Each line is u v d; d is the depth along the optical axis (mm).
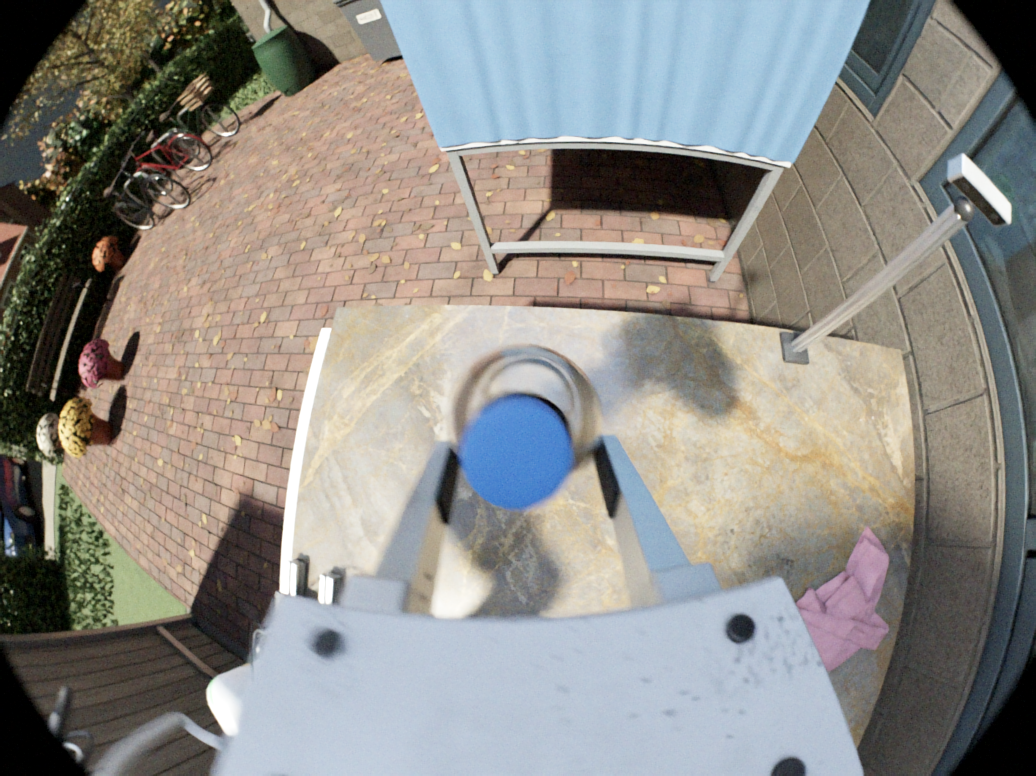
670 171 1739
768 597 52
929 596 322
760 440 513
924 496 423
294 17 2198
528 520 535
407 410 613
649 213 1661
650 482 525
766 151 744
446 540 542
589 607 484
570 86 692
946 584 287
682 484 516
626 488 112
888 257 551
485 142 902
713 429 531
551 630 53
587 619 55
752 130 692
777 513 475
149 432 1818
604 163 1801
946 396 389
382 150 2138
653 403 558
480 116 801
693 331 580
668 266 1568
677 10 428
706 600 54
